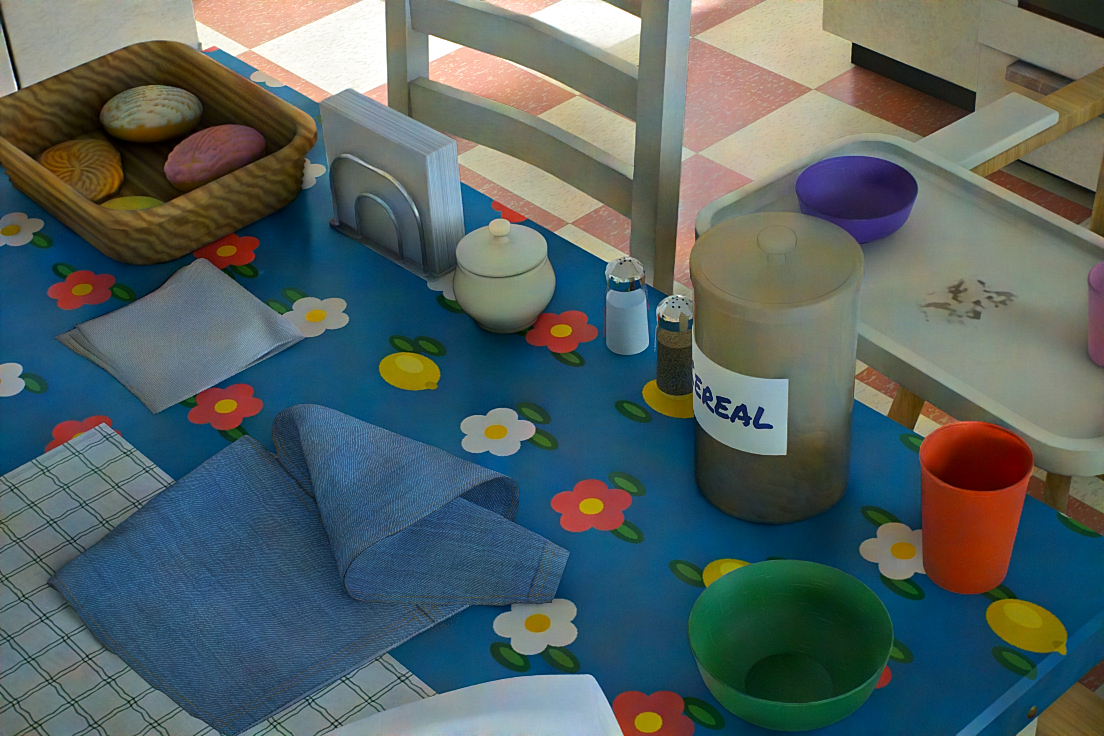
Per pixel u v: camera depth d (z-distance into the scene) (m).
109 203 1.826
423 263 1.719
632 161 3.341
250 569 1.426
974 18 3.188
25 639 1.387
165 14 3.287
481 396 1.587
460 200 1.705
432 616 1.380
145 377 1.620
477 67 3.643
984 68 3.142
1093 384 1.560
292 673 1.342
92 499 1.507
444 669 1.342
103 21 3.208
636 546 1.433
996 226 1.750
